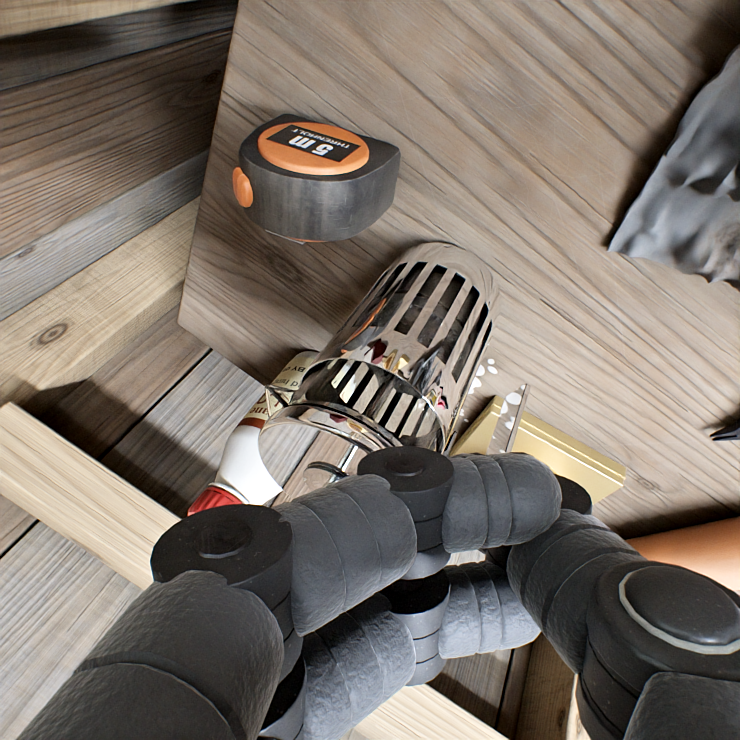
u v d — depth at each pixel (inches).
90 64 12.74
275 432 7.58
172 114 17.08
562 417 12.58
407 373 7.87
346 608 3.46
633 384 11.04
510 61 7.99
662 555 12.67
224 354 17.28
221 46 17.07
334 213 8.76
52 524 14.53
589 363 11.17
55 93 12.36
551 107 8.17
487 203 9.73
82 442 16.75
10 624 13.56
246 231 12.97
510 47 7.86
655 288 9.42
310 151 8.67
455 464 4.14
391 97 9.16
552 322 10.88
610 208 8.82
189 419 18.85
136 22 13.19
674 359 10.22
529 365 11.94
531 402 12.70
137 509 13.94
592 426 12.35
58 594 14.35
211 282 14.98
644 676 2.85
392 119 9.42
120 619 2.57
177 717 2.04
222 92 10.59
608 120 7.95
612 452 12.64
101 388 17.97
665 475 12.39
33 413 15.89
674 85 7.32
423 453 4.34
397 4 8.13
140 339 19.64
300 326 14.57
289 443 7.62
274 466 8.37
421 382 7.92
